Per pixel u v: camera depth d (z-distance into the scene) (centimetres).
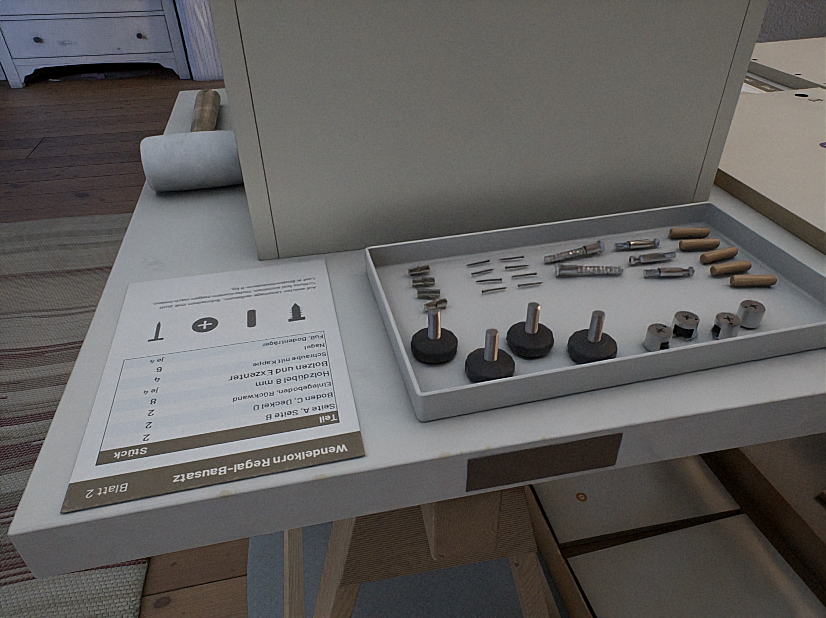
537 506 108.9
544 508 116.2
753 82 87.7
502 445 32.6
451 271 46.7
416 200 48.7
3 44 356.8
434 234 50.8
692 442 35.8
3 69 370.4
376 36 41.2
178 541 31.4
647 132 49.6
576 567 106.3
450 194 49.0
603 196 52.2
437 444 32.6
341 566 50.8
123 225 219.2
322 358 38.6
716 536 111.1
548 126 47.5
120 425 34.1
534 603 60.7
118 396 36.0
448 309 42.5
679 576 104.8
